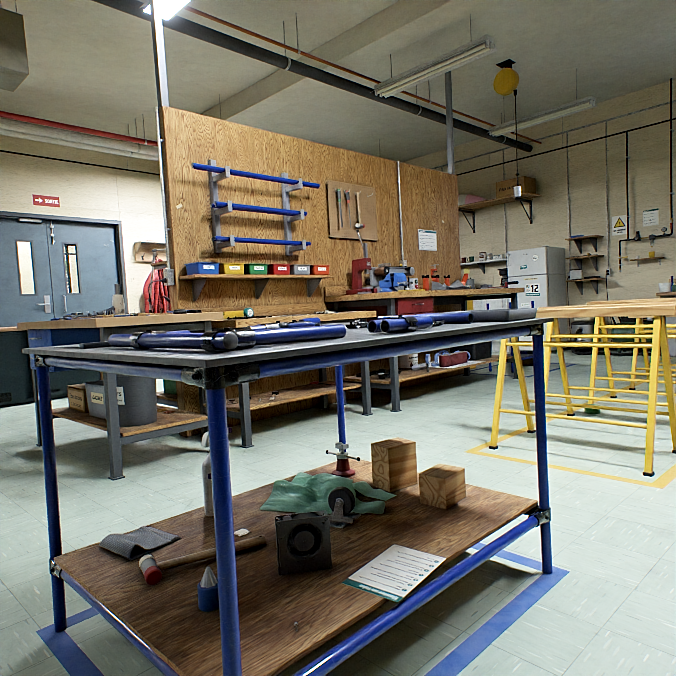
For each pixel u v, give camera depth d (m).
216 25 4.776
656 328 2.420
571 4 4.789
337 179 4.450
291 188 3.964
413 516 1.503
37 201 6.730
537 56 5.752
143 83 5.871
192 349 0.981
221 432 0.791
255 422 3.849
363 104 6.784
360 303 4.133
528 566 1.600
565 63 5.972
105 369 1.059
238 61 5.463
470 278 8.577
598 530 1.821
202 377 0.795
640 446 2.772
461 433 3.213
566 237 7.680
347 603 1.086
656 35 5.485
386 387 4.008
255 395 3.670
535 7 4.793
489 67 5.939
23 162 6.629
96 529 2.063
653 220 6.905
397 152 8.998
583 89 6.758
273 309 3.951
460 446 2.930
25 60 3.904
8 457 3.262
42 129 6.111
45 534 2.048
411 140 8.385
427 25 4.534
